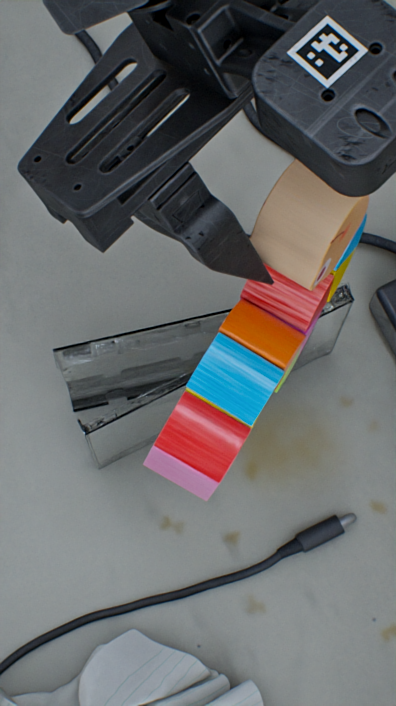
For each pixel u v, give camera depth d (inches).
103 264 36.04
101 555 34.79
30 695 34.07
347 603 34.59
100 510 34.97
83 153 22.77
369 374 35.57
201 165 36.50
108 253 36.09
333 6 19.24
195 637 34.45
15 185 36.40
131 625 34.50
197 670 32.98
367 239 35.74
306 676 34.29
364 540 34.86
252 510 34.98
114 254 36.09
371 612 34.56
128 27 22.97
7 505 34.99
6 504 35.00
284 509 34.98
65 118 22.42
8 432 35.30
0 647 34.40
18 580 34.68
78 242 36.14
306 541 34.43
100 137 22.81
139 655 33.27
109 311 35.84
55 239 36.16
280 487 35.08
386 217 36.27
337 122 18.78
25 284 35.95
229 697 32.63
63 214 22.07
